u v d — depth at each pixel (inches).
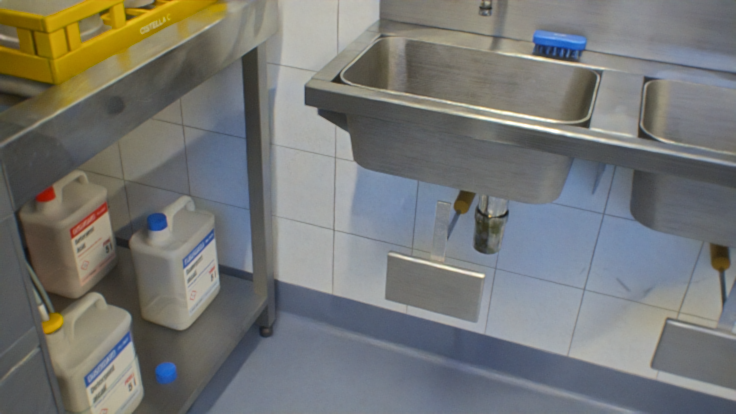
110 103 41.34
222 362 65.54
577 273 63.68
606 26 52.21
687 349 47.61
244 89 61.19
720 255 51.89
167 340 66.55
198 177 73.03
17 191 35.98
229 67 65.33
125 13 53.23
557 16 53.02
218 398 68.48
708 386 64.86
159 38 47.20
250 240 74.88
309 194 69.36
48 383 41.38
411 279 52.51
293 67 63.11
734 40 49.84
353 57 50.40
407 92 55.91
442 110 43.85
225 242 76.22
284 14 60.90
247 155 64.54
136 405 59.42
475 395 70.17
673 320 47.15
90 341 53.05
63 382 51.38
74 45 42.82
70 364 51.12
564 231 62.07
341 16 59.25
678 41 51.08
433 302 52.87
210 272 69.54
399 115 44.94
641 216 45.38
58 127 37.75
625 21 51.61
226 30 51.89
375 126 47.69
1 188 34.94
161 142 72.40
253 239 69.27
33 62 42.16
